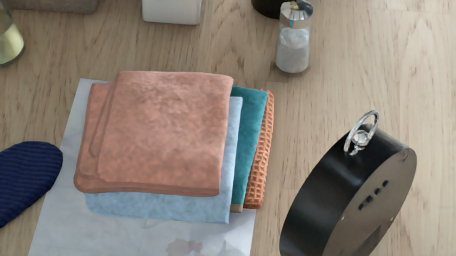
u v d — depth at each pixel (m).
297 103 1.305
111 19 1.381
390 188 1.113
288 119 1.289
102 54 1.345
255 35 1.371
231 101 1.263
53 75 1.321
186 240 1.181
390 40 1.372
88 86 1.312
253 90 1.282
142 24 1.378
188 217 1.194
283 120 1.288
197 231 1.189
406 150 1.091
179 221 1.196
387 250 1.181
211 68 1.335
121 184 1.201
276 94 1.312
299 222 1.063
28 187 1.207
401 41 1.372
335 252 1.085
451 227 1.201
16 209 1.190
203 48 1.355
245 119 1.258
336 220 1.044
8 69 1.325
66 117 1.282
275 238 1.186
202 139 1.221
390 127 1.286
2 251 1.167
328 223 1.048
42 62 1.334
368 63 1.347
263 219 1.201
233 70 1.334
